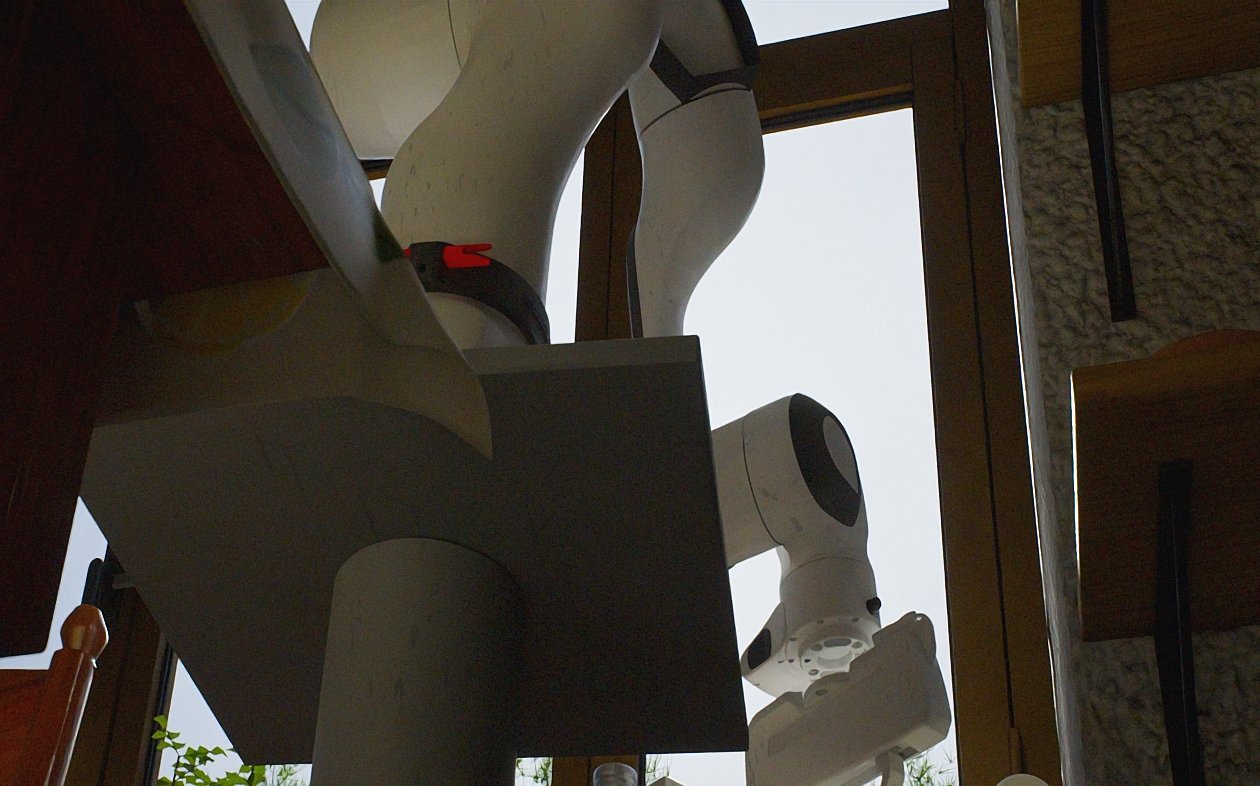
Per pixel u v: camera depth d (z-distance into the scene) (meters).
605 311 1.923
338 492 0.825
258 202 0.499
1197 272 1.182
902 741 1.304
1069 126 1.272
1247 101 1.238
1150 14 1.212
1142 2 1.204
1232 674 1.041
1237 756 1.016
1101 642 1.074
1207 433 0.904
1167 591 1.015
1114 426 0.903
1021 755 1.534
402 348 0.531
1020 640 1.597
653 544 0.846
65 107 0.442
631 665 0.939
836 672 1.429
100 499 0.839
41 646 0.410
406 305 0.508
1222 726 1.027
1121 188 1.231
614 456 0.792
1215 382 0.873
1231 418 0.894
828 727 1.361
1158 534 0.971
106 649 1.886
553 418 0.772
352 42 1.065
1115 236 1.175
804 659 1.400
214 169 0.490
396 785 0.788
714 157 1.380
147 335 0.539
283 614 0.914
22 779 0.981
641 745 1.010
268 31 0.461
